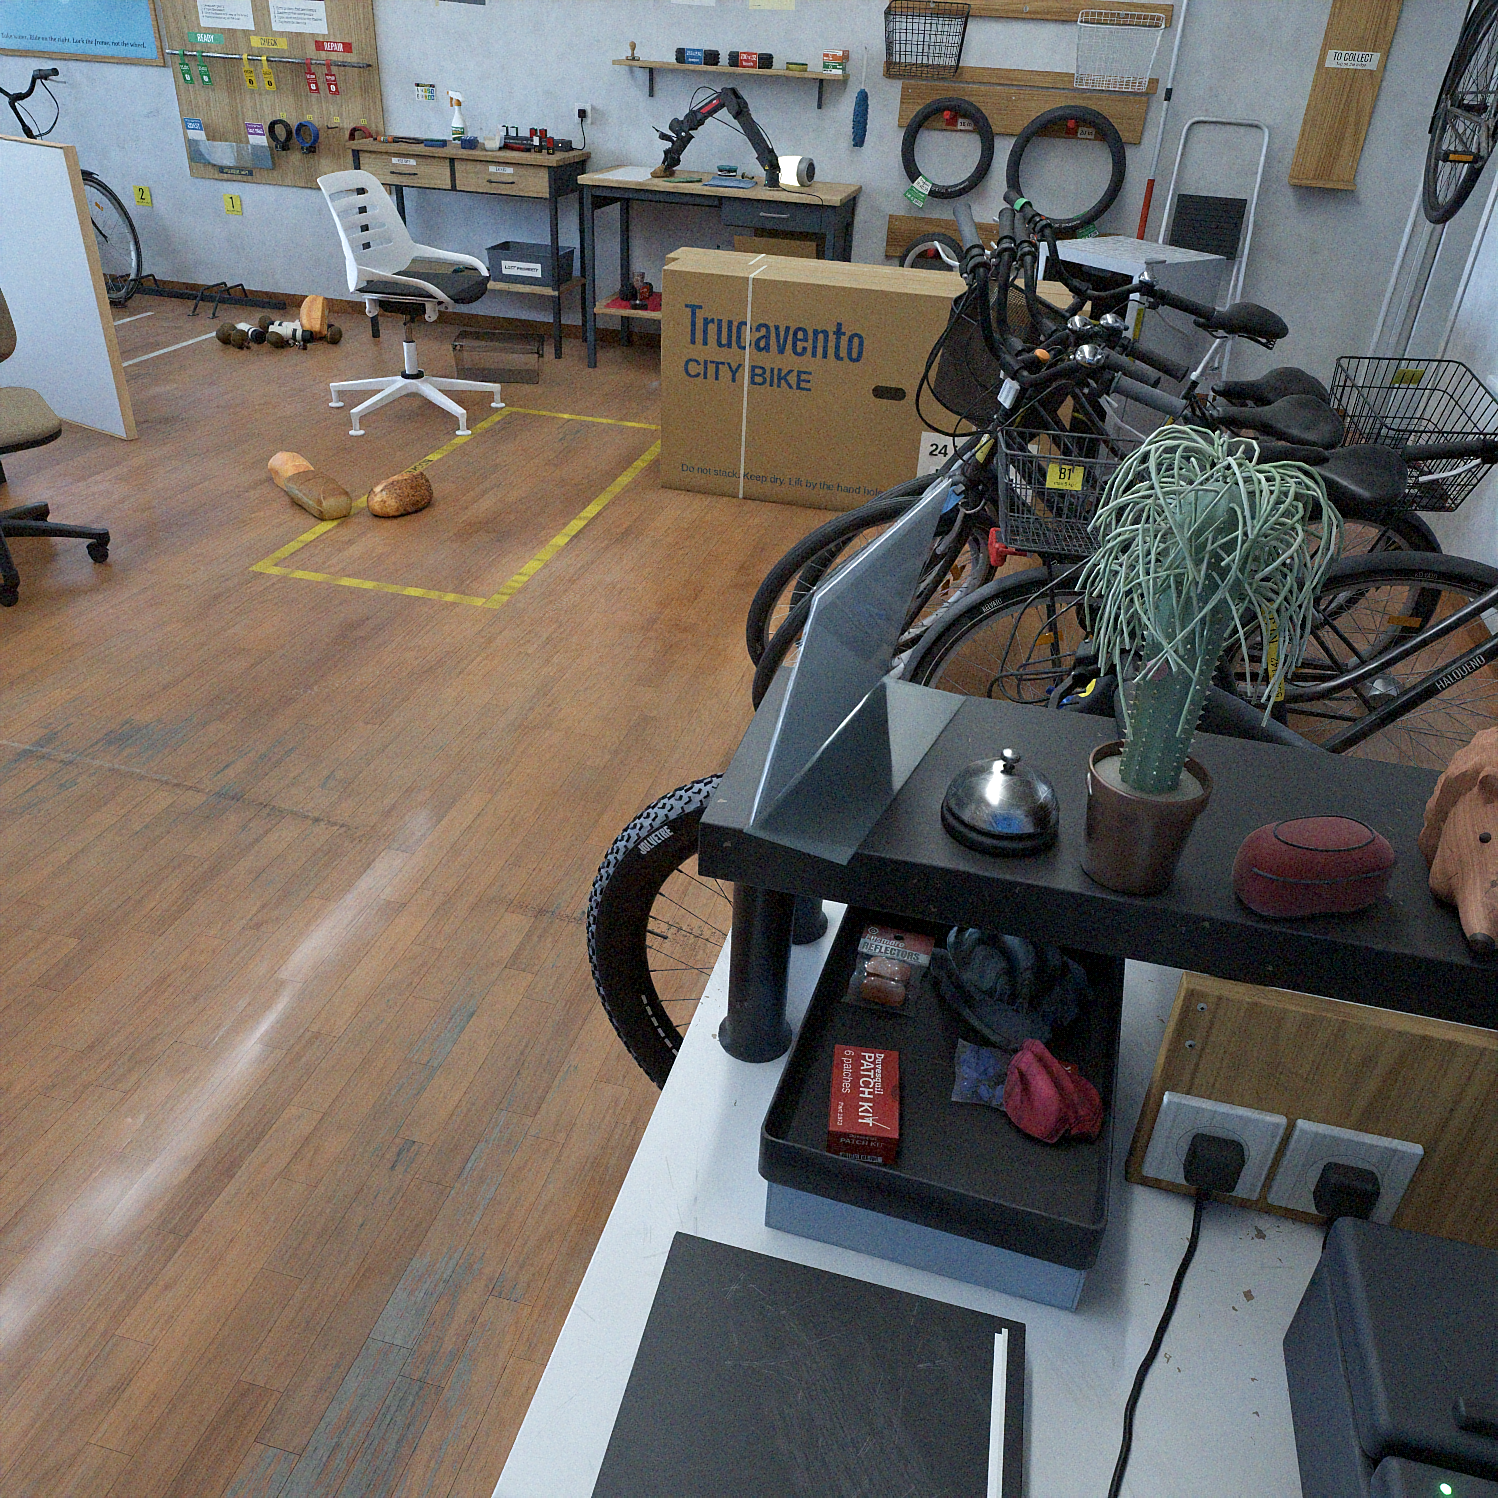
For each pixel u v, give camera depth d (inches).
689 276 161.38
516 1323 64.85
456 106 229.45
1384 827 36.22
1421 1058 32.01
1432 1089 32.40
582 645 133.04
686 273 161.28
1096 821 32.32
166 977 85.91
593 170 235.09
